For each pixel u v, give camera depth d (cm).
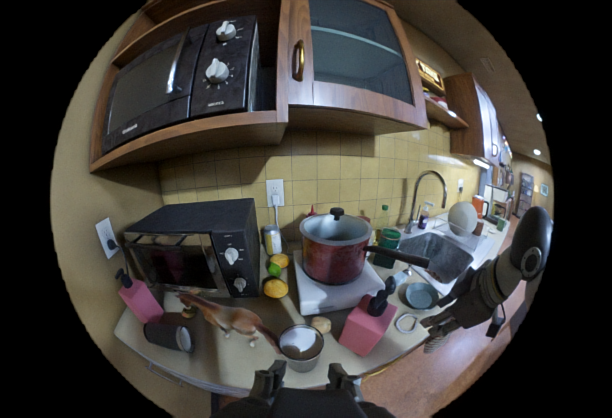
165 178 54.0
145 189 43.1
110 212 22.5
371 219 78.2
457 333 47.8
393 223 82.3
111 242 19.8
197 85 18.6
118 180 26.7
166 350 13.9
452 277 49.7
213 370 14.7
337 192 70.6
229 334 24.7
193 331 23.4
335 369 8.3
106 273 15.0
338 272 35.8
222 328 23.7
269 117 20.9
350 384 5.1
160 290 29.8
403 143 70.2
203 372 13.1
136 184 37.2
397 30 24.0
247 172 61.3
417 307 28.9
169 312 26.1
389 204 78.1
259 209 66.3
